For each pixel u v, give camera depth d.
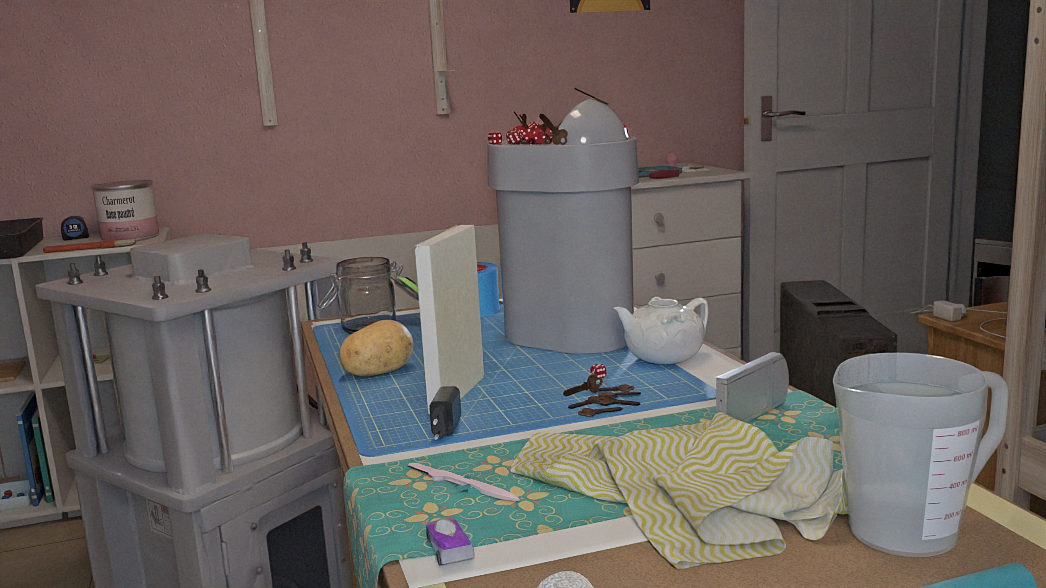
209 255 1.796
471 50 3.087
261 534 1.810
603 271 1.309
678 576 0.750
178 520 1.710
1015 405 2.041
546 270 1.330
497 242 3.181
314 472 1.892
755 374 1.051
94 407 1.867
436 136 3.112
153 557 1.928
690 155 3.410
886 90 3.317
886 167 3.387
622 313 1.260
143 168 2.858
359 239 3.035
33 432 2.731
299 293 3.013
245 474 1.754
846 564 0.754
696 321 1.257
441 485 0.936
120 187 2.608
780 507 0.804
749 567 0.757
